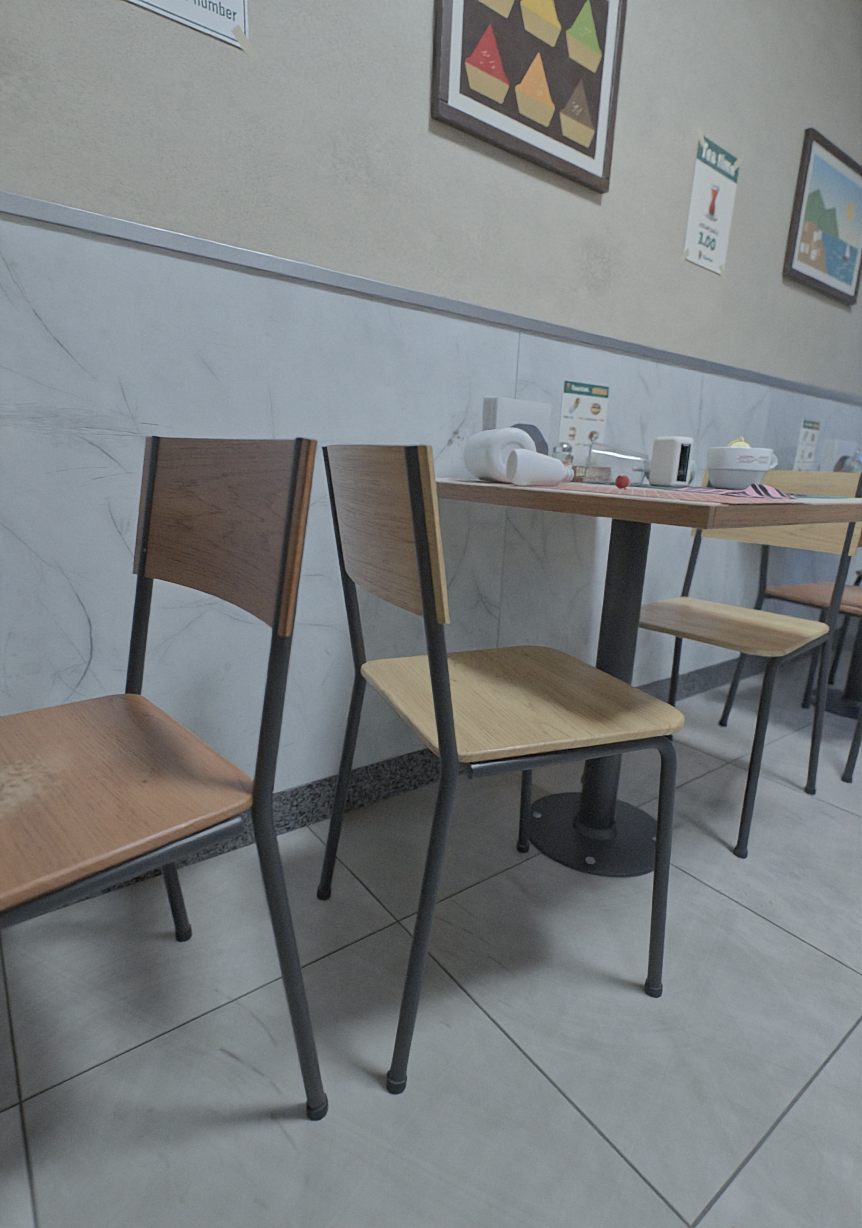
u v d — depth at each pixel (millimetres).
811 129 1932
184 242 992
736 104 1730
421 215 1235
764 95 1795
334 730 1377
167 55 933
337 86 1088
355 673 1064
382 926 1093
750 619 1505
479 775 757
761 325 2041
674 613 1532
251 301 1079
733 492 1086
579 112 1392
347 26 1076
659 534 1952
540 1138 761
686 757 1792
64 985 945
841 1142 771
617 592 1245
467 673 1031
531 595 1662
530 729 824
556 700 930
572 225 1472
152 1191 688
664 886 928
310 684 1315
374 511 743
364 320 1211
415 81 1169
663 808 901
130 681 881
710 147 1700
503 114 1278
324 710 1350
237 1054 849
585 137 1417
